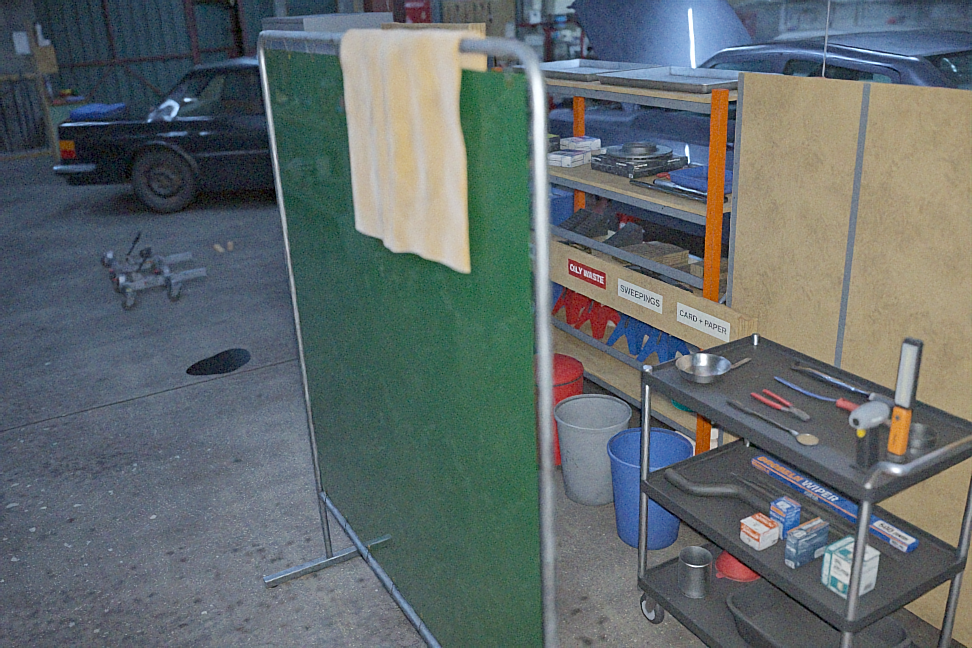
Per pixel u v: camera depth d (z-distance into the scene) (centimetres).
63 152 819.0
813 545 214.9
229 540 323.8
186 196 833.0
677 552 303.9
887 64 421.1
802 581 209.7
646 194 322.6
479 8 1221.5
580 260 354.7
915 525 246.6
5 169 1142.3
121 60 1332.8
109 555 318.1
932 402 233.0
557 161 380.6
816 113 245.6
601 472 326.6
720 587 262.2
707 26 657.7
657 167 352.8
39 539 329.7
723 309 286.7
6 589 301.5
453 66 142.2
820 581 209.3
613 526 320.6
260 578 301.5
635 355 391.9
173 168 824.7
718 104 277.5
